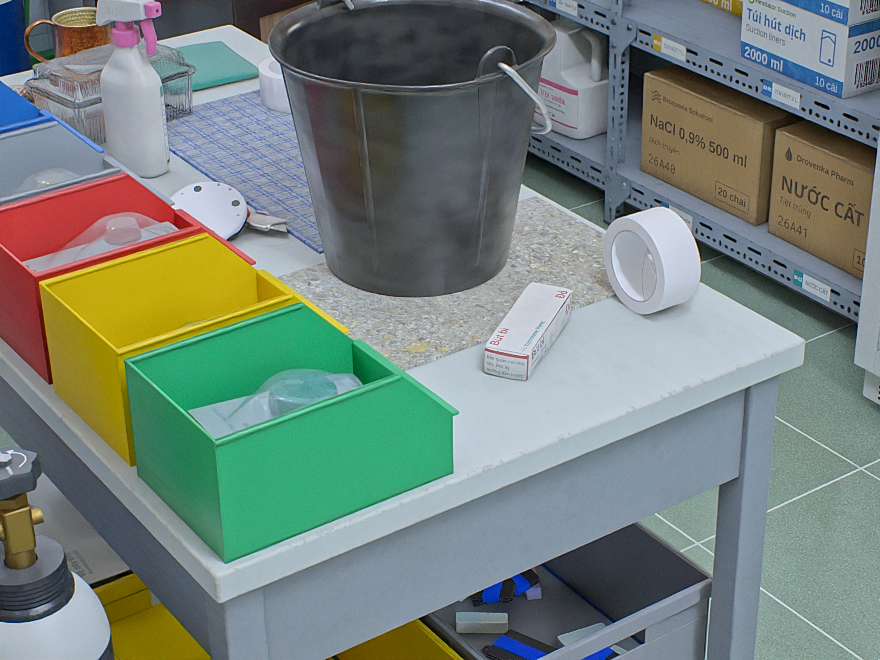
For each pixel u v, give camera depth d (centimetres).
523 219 211.9
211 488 150.5
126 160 224.6
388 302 193.9
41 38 424.1
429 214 188.1
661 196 399.7
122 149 224.1
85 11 255.4
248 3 325.5
